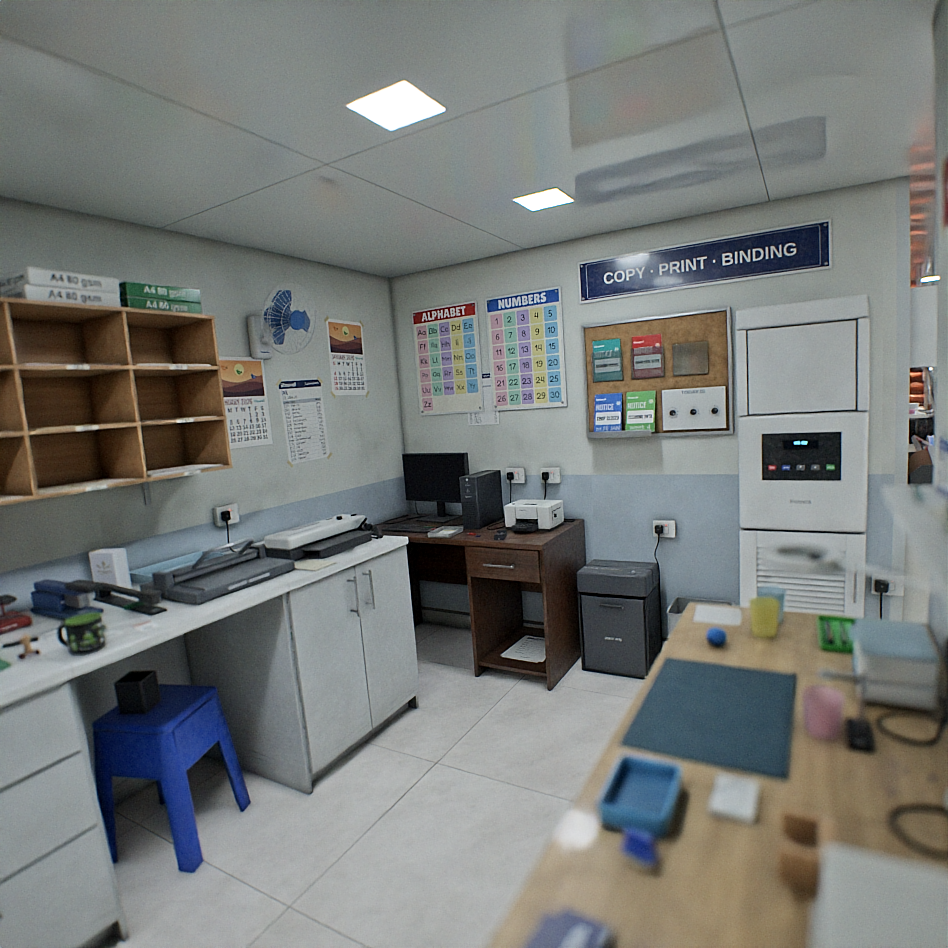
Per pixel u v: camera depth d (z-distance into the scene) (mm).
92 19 1103
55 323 2044
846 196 2467
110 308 1934
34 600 1928
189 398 2420
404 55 1337
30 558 1990
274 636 2179
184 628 1753
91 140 1591
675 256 2846
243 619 2256
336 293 3292
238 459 2741
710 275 2783
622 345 3040
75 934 1472
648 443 3065
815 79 1546
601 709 2709
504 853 1871
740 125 1820
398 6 1162
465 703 2861
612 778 930
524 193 2339
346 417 3374
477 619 3118
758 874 751
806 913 684
